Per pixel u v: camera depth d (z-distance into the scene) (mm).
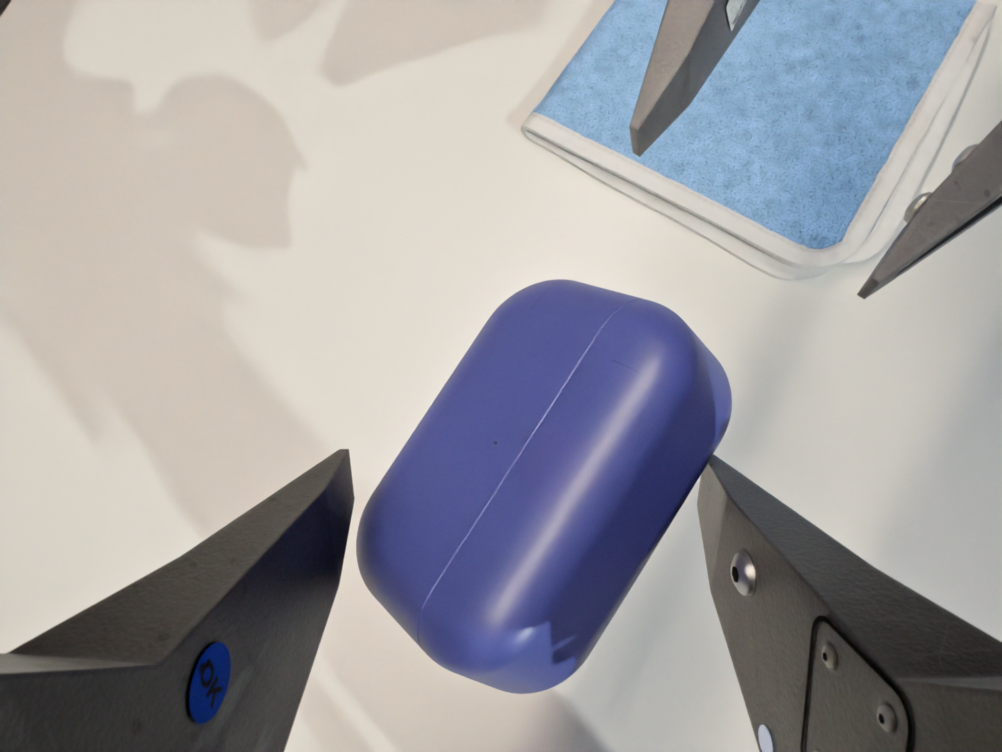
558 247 292
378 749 260
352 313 297
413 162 308
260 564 91
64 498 297
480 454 117
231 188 317
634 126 124
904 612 80
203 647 79
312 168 314
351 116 317
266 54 330
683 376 106
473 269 294
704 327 278
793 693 90
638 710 252
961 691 60
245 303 304
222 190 318
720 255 283
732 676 250
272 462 288
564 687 257
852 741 77
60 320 315
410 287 296
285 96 324
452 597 105
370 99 318
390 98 316
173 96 332
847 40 285
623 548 107
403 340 292
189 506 289
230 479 289
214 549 93
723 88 287
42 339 314
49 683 56
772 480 263
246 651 89
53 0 357
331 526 113
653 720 251
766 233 272
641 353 107
